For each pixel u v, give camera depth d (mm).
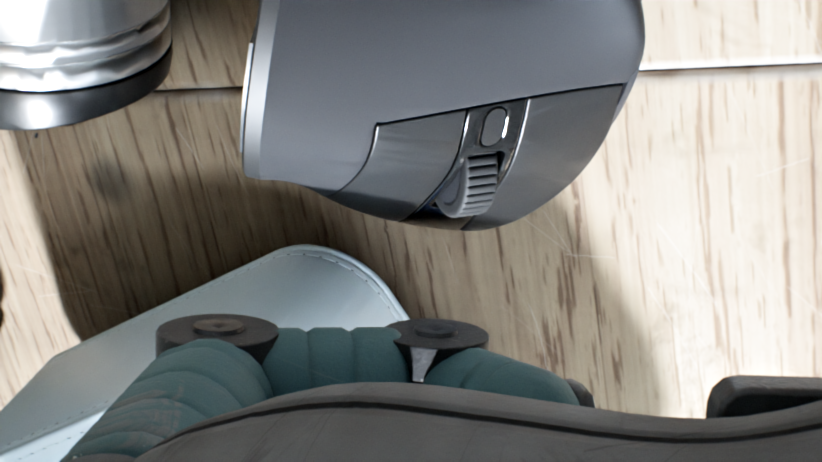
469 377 141
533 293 304
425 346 144
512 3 232
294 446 90
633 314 300
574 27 239
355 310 276
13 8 247
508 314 309
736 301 291
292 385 141
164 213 323
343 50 219
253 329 146
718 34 262
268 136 224
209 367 131
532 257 300
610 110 254
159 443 101
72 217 331
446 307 313
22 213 335
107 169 320
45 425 275
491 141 246
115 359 290
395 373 144
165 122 309
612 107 254
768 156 272
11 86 256
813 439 76
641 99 274
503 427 86
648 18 265
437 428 87
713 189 279
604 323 303
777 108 266
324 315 269
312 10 212
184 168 314
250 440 93
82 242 334
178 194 319
